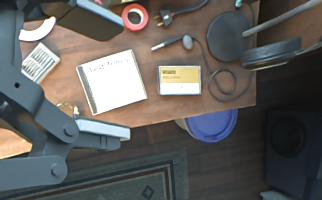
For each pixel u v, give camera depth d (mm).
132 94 565
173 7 479
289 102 1254
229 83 534
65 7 113
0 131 633
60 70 564
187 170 1492
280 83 1219
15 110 97
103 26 127
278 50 359
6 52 92
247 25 471
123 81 555
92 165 1530
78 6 110
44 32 525
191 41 492
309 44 512
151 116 590
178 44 512
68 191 1603
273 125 1250
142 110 586
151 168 1503
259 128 1335
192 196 1558
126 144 1464
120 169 1521
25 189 1618
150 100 574
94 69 550
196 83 531
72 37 531
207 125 1150
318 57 1155
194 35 499
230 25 474
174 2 475
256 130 1342
